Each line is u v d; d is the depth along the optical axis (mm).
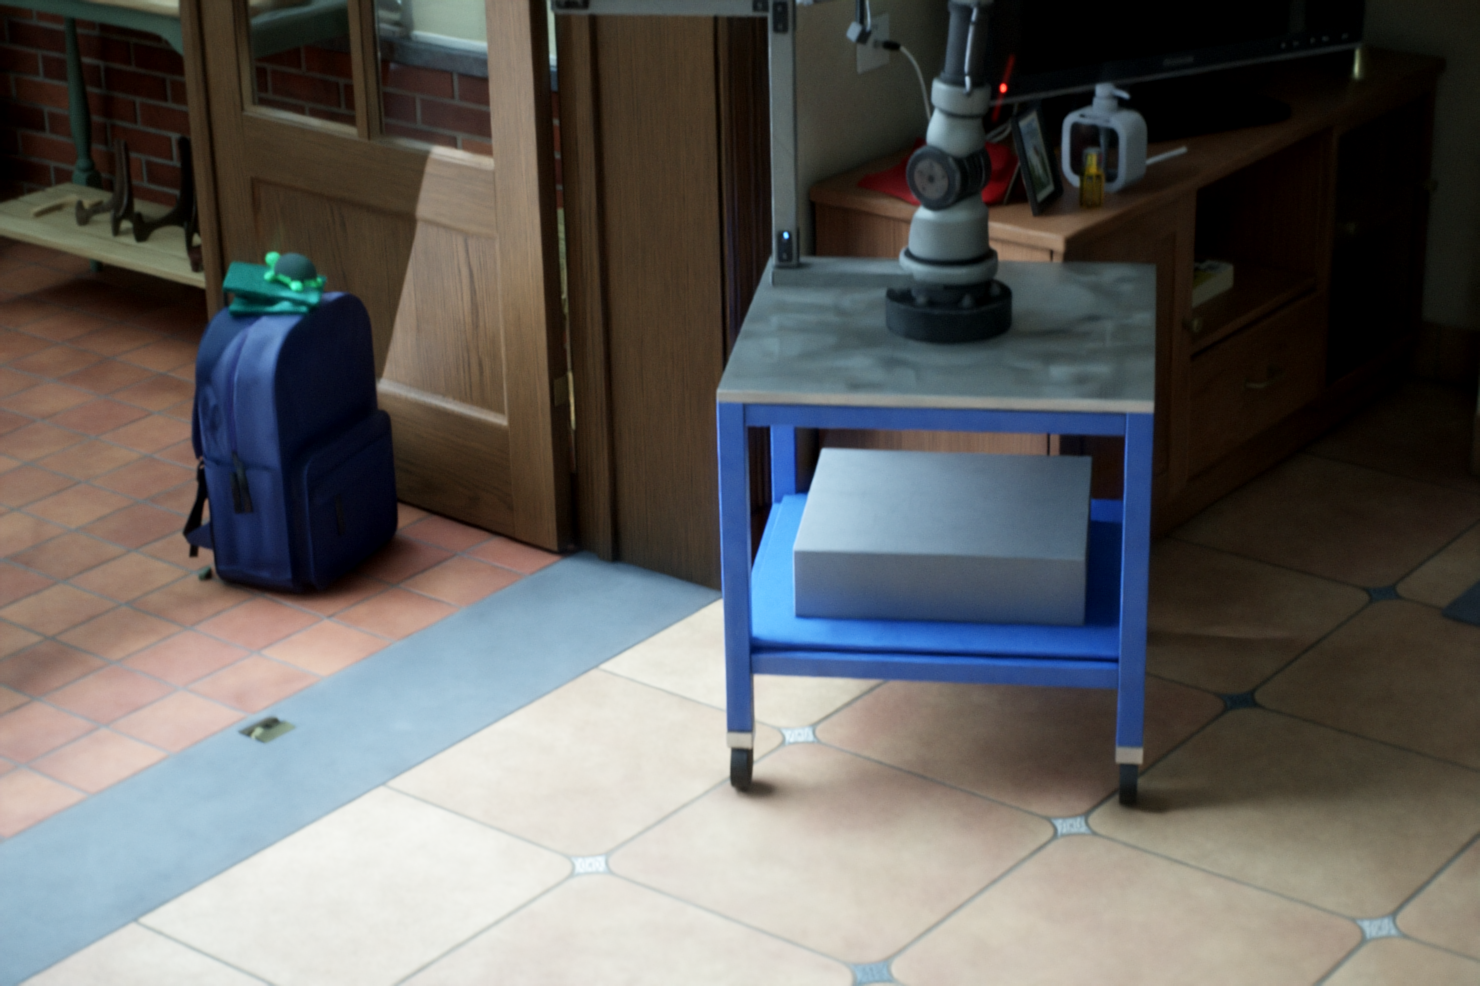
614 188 4461
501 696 4282
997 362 3842
